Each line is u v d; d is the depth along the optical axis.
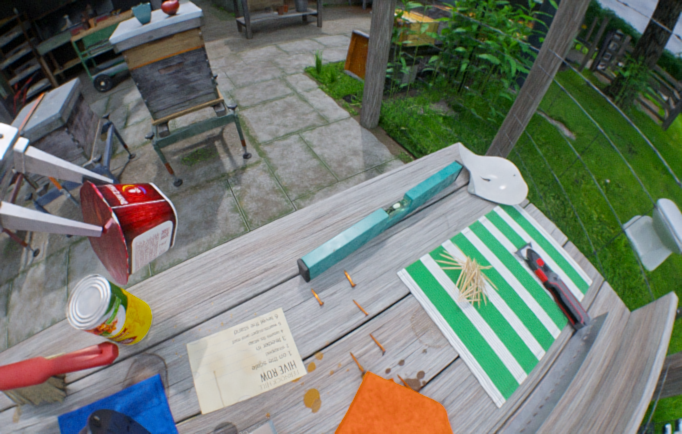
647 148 2.365
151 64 1.024
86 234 0.193
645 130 2.599
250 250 0.416
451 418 0.275
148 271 1.212
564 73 3.447
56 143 0.963
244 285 0.380
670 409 0.602
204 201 1.502
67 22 2.571
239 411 0.278
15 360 0.255
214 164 1.695
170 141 1.347
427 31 2.122
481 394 0.291
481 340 0.331
